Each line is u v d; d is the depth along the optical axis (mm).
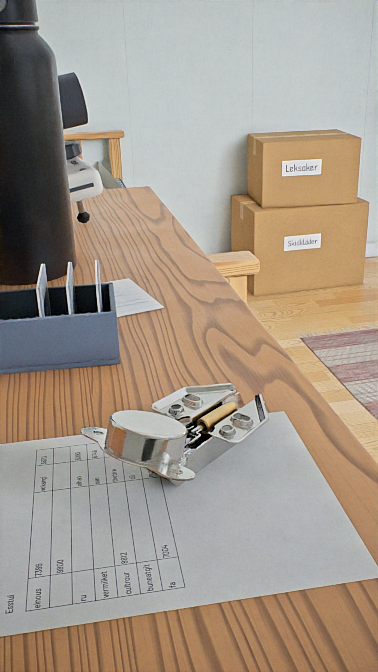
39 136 531
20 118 518
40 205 549
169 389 393
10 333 407
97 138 2681
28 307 460
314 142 2610
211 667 217
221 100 2816
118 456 277
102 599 245
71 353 418
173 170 2890
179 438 281
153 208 824
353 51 2849
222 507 291
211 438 316
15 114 515
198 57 2730
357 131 2992
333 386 2050
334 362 2190
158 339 459
